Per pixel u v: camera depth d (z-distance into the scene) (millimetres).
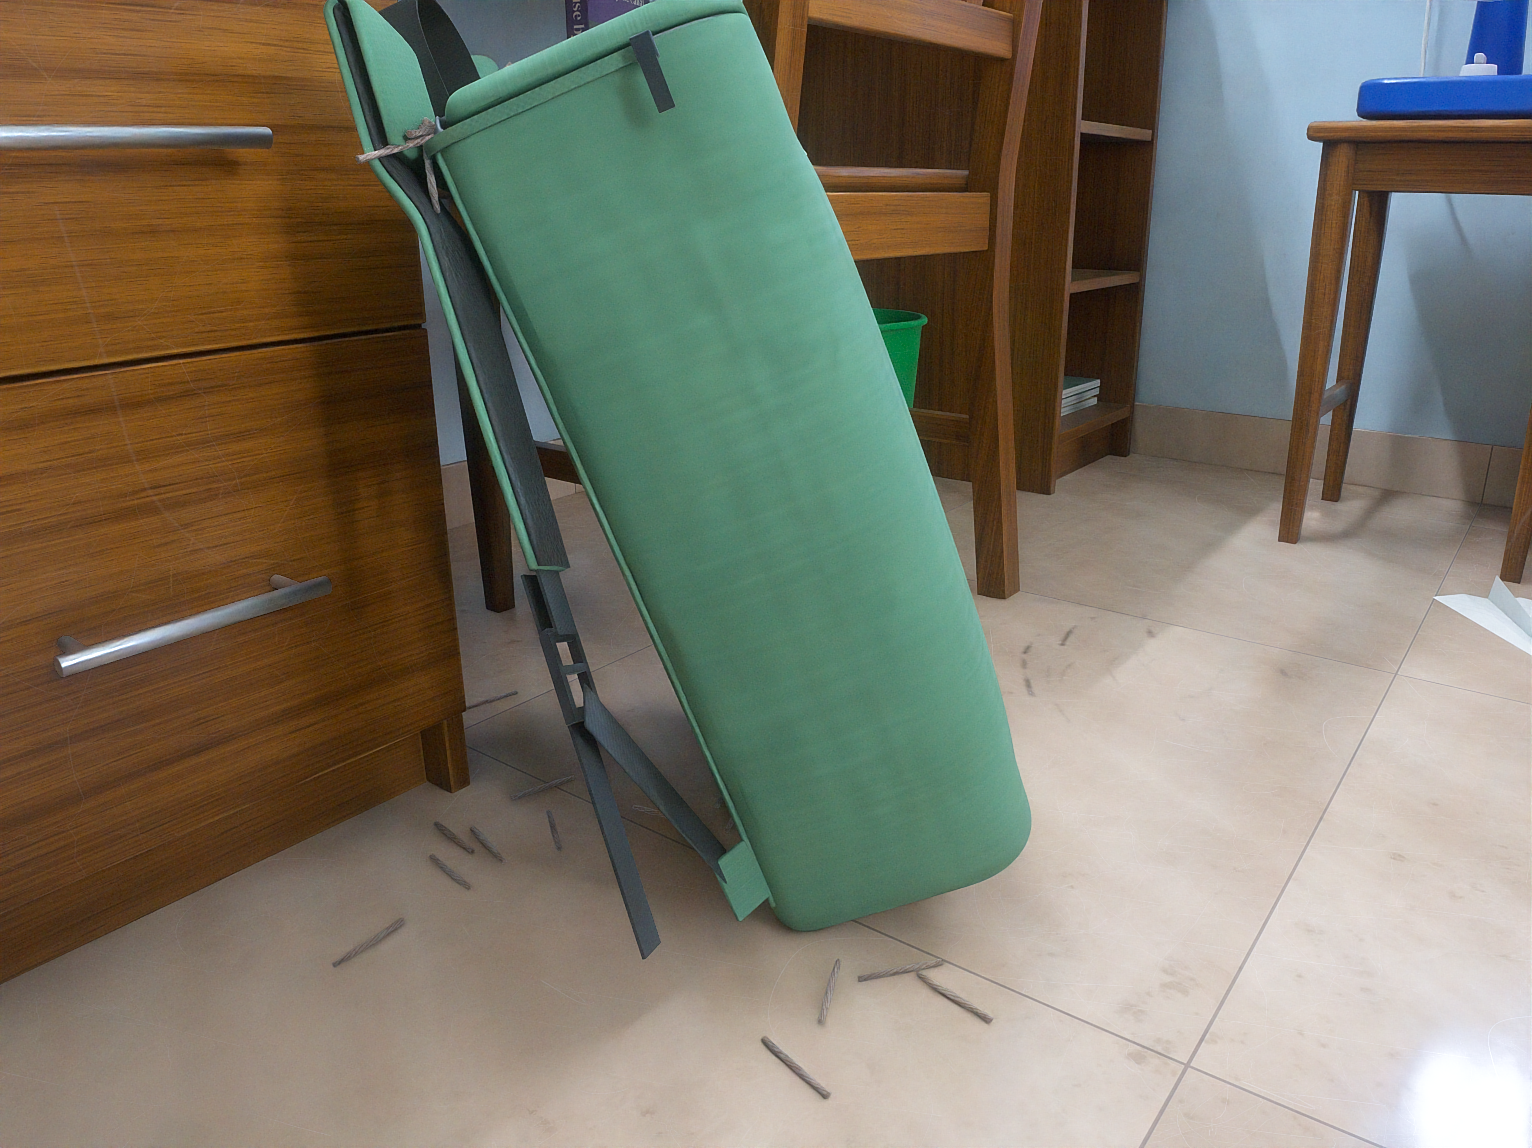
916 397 1685
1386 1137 497
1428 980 599
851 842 612
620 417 541
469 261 531
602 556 1343
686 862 726
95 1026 575
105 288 536
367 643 702
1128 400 1788
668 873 714
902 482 572
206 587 610
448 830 756
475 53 1354
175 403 576
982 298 1107
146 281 551
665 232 511
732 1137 509
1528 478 1183
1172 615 1138
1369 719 906
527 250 519
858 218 908
